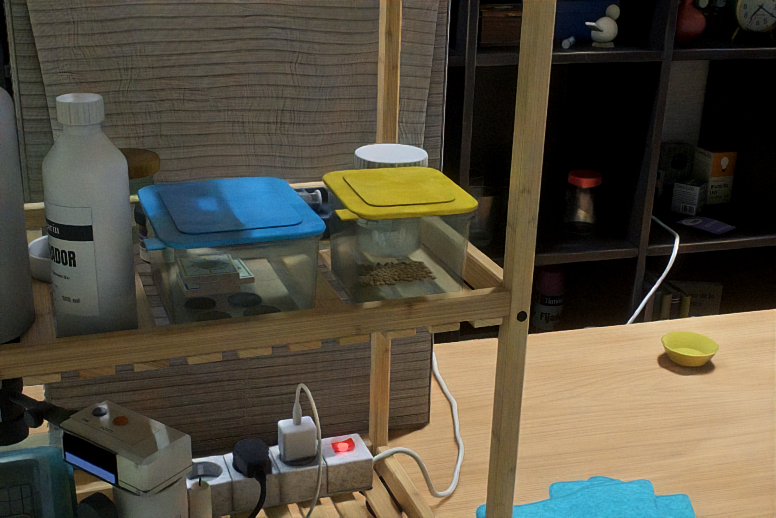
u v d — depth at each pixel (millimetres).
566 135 2123
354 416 1388
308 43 1179
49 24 1095
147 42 1131
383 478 1174
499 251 1838
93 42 1115
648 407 1498
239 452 1091
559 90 2106
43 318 784
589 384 1561
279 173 1224
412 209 774
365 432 1402
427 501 1259
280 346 1319
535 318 2180
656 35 1762
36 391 1491
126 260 729
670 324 1779
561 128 2138
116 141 1159
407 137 1254
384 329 777
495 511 879
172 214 767
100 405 859
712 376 1597
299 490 1111
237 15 1149
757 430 1444
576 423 1449
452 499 1265
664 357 1656
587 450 1381
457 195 811
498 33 1706
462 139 1696
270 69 1181
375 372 1160
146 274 1234
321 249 936
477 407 1484
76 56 1114
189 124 1173
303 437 1106
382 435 1188
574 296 2144
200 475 1117
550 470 1333
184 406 1310
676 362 1619
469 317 799
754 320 1805
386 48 1027
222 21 1147
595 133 2001
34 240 878
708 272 2250
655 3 1758
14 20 1095
